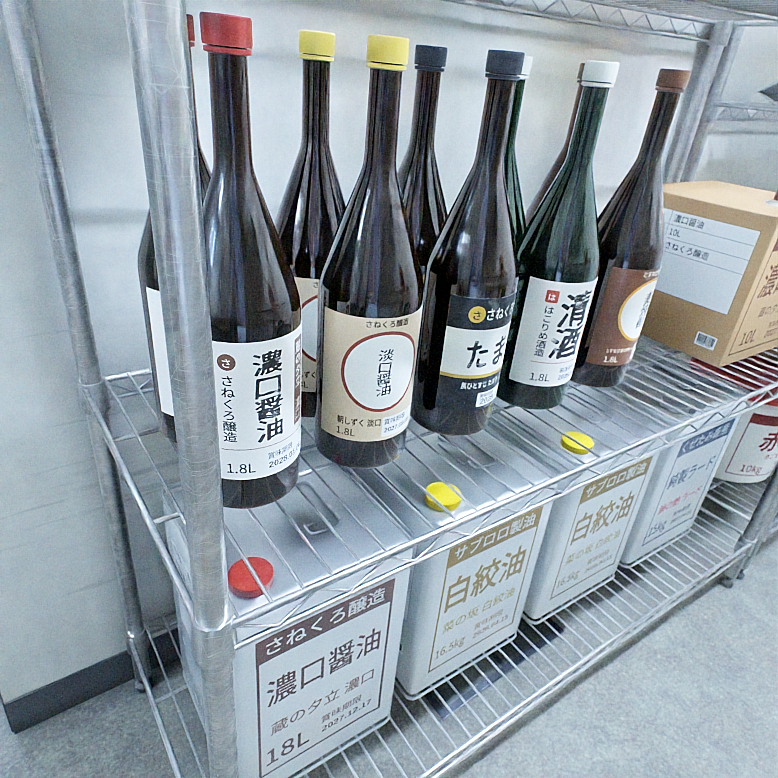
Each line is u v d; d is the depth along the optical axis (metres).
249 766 0.719
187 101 0.279
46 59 0.604
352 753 0.968
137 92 0.274
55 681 0.955
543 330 0.721
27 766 0.917
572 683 1.114
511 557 0.882
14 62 0.567
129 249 0.726
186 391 0.346
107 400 0.758
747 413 1.356
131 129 0.671
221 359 0.481
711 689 1.133
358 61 0.786
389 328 0.554
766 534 1.322
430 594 0.795
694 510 1.261
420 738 0.999
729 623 1.276
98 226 0.696
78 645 0.951
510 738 1.013
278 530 0.708
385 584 0.713
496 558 0.857
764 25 1.090
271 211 0.808
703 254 0.932
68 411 0.772
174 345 0.332
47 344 0.722
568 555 0.999
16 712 0.937
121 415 0.816
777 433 1.372
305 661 0.692
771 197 0.989
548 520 0.954
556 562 0.979
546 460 0.878
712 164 1.373
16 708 0.934
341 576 0.508
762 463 1.421
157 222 0.300
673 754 1.019
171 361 0.339
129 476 0.596
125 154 0.679
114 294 0.739
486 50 0.891
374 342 0.558
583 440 0.921
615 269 0.767
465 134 0.937
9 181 0.630
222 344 0.474
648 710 1.083
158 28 0.259
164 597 1.008
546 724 1.041
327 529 0.710
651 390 1.122
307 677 0.709
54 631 0.913
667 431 0.770
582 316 0.726
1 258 0.656
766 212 0.863
